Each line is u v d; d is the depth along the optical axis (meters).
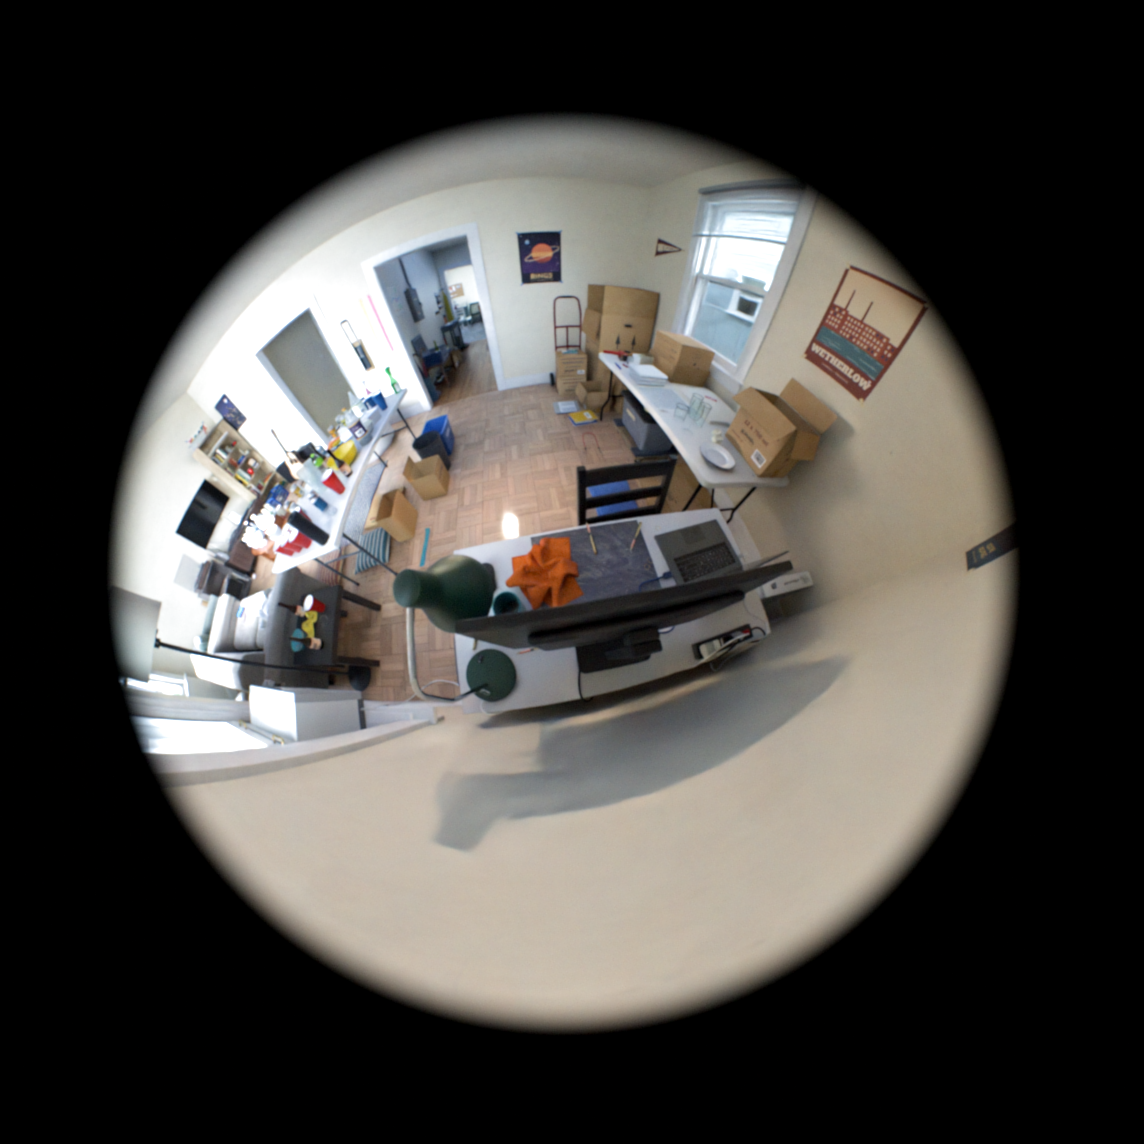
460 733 0.512
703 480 0.910
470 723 0.633
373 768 0.238
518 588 0.714
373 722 0.581
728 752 0.182
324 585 1.291
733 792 0.116
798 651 0.405
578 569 0.731
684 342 1.043
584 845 0.109
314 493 0.814
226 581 1.127
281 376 1.092
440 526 1.705
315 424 1.947
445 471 1.829
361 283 0.727
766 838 0.056
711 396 1.213
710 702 0.373
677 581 0.698
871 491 0.478
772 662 0.437
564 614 0.259
